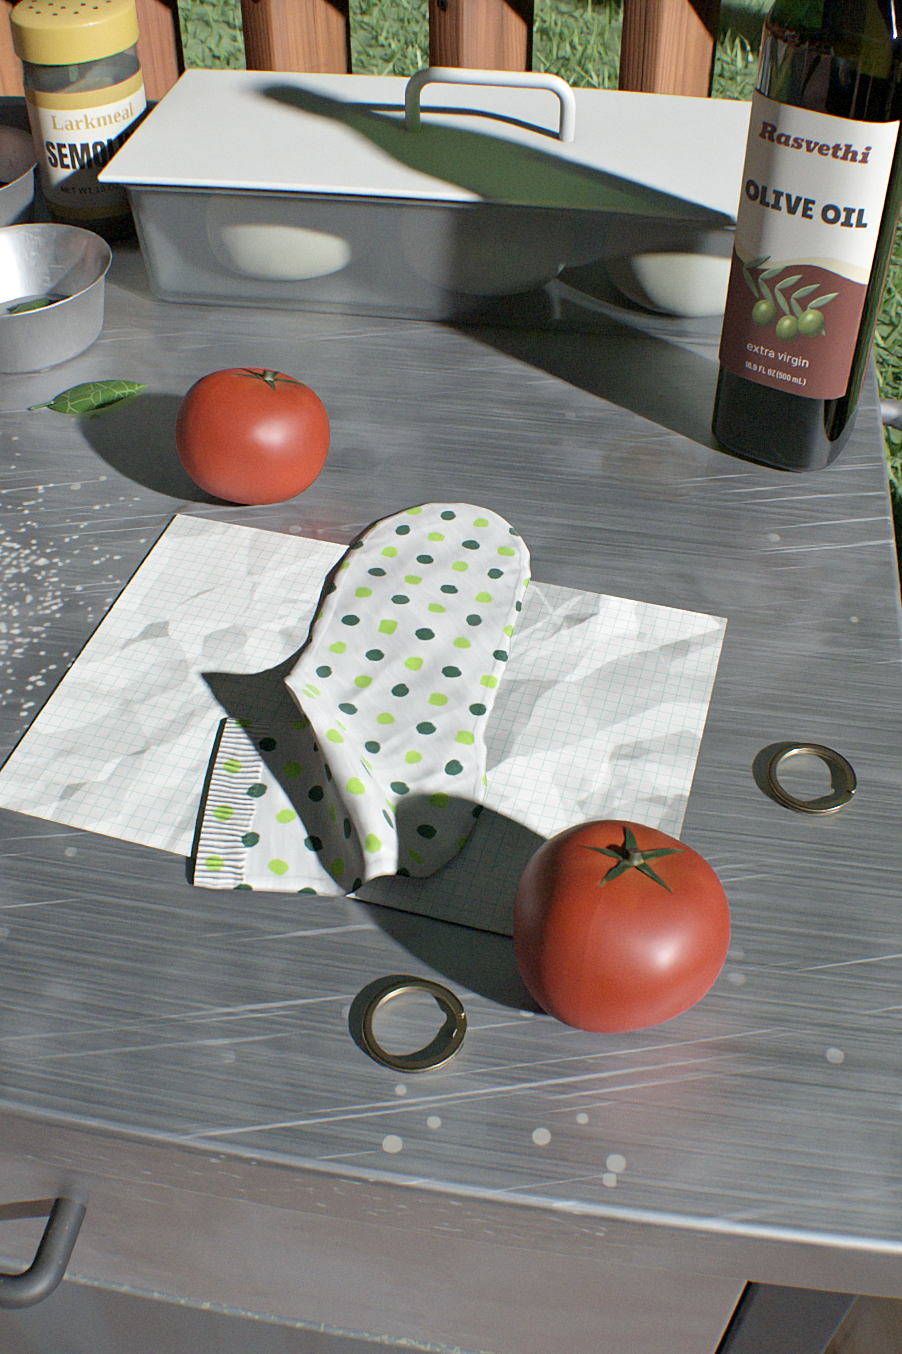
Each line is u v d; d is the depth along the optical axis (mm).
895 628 542
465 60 1044
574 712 507
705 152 680
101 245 692
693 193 645
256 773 482
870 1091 396
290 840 460
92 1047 407
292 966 429
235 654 528
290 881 448
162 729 500
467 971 428
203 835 462
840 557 573
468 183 650
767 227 542
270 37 1054
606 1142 386
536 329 703
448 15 1026
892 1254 362
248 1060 405
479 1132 389
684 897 382
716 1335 461
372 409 650
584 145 684
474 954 433
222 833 462
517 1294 462
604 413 648
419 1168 380
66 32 686
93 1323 572
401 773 482
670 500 600
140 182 660
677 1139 386
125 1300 541
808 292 550
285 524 588
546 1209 374
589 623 541
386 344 692
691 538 581
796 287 552
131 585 557
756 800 478
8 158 799
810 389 579
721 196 643
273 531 584
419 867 447
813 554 574
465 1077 401
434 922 441
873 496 604
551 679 519
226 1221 459
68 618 545
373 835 438
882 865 457
